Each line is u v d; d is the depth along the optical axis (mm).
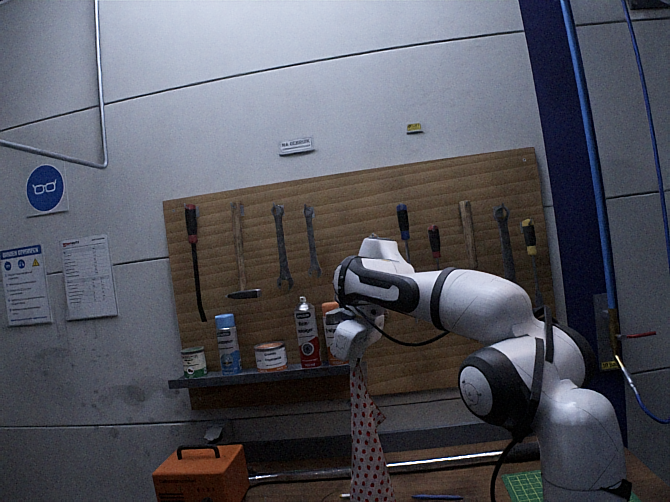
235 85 1564
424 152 1502
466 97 1486
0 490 1688
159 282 1598
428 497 1174
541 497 1090
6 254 1660
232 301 1553
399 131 1510
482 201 1467
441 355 1485
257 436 1568
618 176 1438
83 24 1625
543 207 1473
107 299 1615
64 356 1642
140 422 1613
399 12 1505
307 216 1477
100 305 1618
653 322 1430
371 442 1070
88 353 1631
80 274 1625
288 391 1537
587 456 517
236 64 1563
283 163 1549
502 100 1475
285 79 1546
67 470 1649
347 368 1383
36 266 1645
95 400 1631
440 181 1480
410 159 1507
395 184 1495
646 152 1427
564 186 1456
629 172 1434
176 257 1572
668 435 1425
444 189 1479
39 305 1646
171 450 1602
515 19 1466
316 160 1538
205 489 1184
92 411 1633
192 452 1322
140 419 1613
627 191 1436
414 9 1500
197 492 1186
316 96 1536
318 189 1520
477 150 1485
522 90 1467
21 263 1652
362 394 1093
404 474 1332
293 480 1363
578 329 1455
